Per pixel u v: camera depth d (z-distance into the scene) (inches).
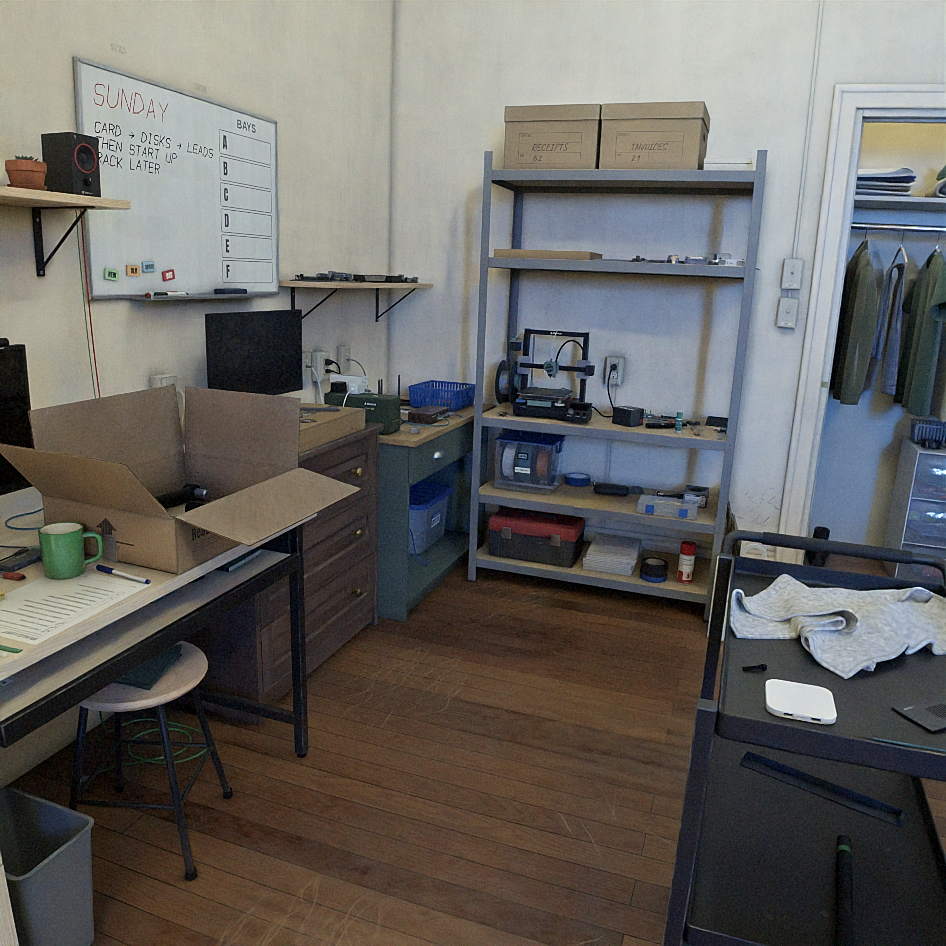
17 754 78.98
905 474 144.16
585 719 95.61
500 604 128.73
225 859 69.90
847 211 120.90
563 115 118.25
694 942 41.05
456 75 136.95
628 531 144.98
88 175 72.54
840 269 123.15
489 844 73.48
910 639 47.71
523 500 130.76
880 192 133.38
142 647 57.49
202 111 94.33
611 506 128.53
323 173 123.17
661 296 133.67
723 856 48.07
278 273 114.06
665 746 90.40
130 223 85.83
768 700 40.77
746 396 132.57
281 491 68.76
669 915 41.19
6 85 69.36
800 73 118.67
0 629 49.97
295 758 85.51
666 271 114.76
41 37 72.03
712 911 43.62
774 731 36.92
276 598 91.54
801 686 42.31
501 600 130.35
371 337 146.07
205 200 97.14
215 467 79.11
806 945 41.25
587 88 130.01
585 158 118.76
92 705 62.69
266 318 103.86
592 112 116.71
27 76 71.29
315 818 76.04
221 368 96.92
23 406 66.28
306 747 85.81
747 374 131.71
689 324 133.13
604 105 116.02
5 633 49.47
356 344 140.83
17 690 50.79
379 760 85.87
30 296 75.21
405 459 114.31
